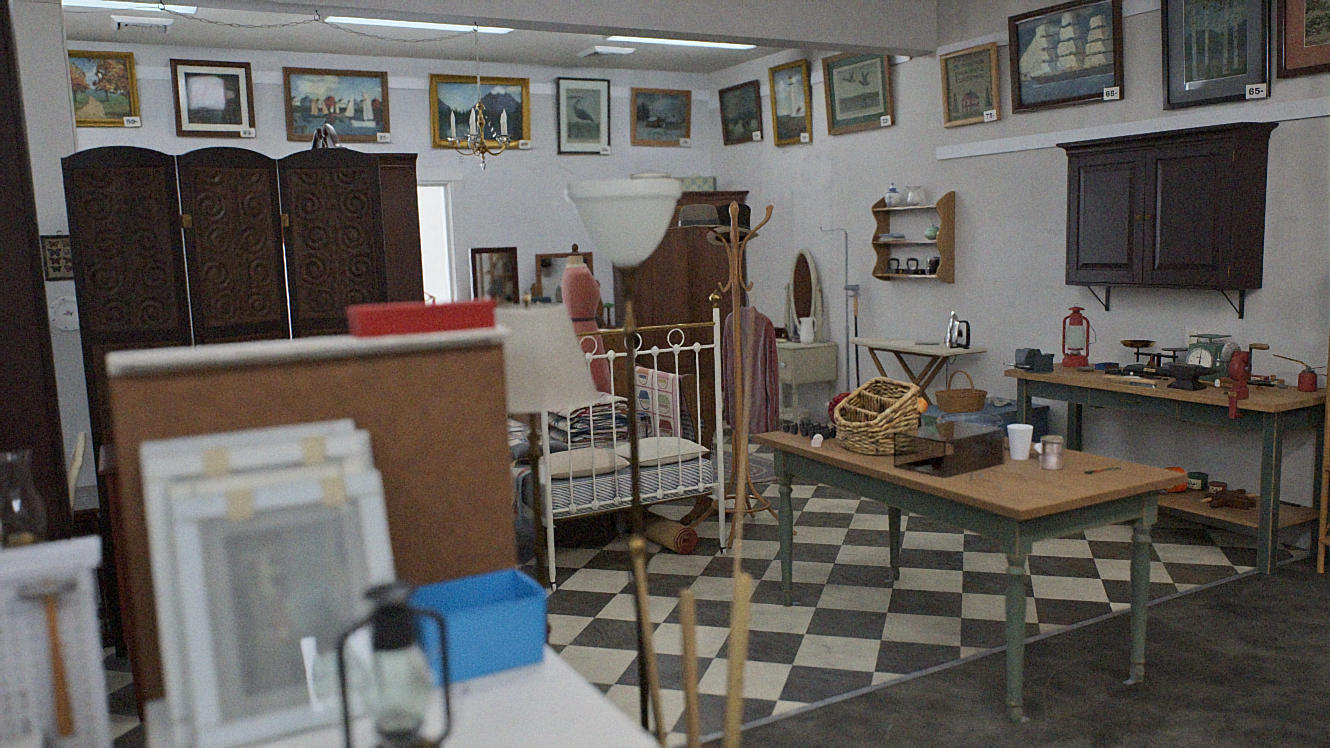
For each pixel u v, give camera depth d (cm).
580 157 892.8
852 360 798.5
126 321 399.1
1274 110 492.8
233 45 740.8
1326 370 484.6
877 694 359.5
